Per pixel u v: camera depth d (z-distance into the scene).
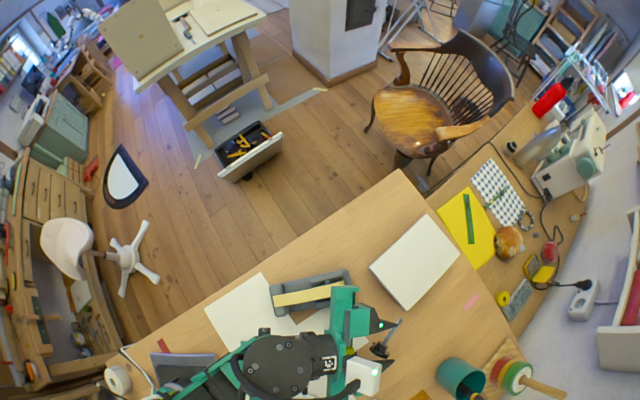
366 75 1.697
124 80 1.866
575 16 0.803
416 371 0.350
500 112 1.623
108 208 1.351
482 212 0.563
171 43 0.718
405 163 1.021
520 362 0.275
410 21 2.010
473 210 0.565
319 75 1.630
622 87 0.588
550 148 0.460
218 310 0.391
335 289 0.263
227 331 0.378
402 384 0.343
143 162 1.471
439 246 0.376
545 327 0.387
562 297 0.409
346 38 1.286
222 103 1.283
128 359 0.328
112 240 1.247
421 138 0.998
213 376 0.173
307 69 1.721
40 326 0.325
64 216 0.907
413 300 0.348
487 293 0.394
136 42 0.587
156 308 1.138
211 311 0.390
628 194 0.303
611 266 0.269
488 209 0.566
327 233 0.441
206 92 1.641
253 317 0.389
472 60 0.787
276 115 1.565
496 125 1.570
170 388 0.262
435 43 1.909
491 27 1.982
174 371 0.320
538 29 1.480
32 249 0.625
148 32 0.592
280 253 0.429
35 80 0.758
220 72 1.357
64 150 1.214
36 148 0.880
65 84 1.098
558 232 0.536
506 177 0.599
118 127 1.614
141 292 1.164
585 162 0.341
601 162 0.310
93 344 0.812
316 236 0.439
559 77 1.719
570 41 1.107
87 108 1.591
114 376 0.278
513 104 1.673
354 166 1.433
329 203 1.358
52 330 0.578
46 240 0.581
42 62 0.895
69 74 1.066
